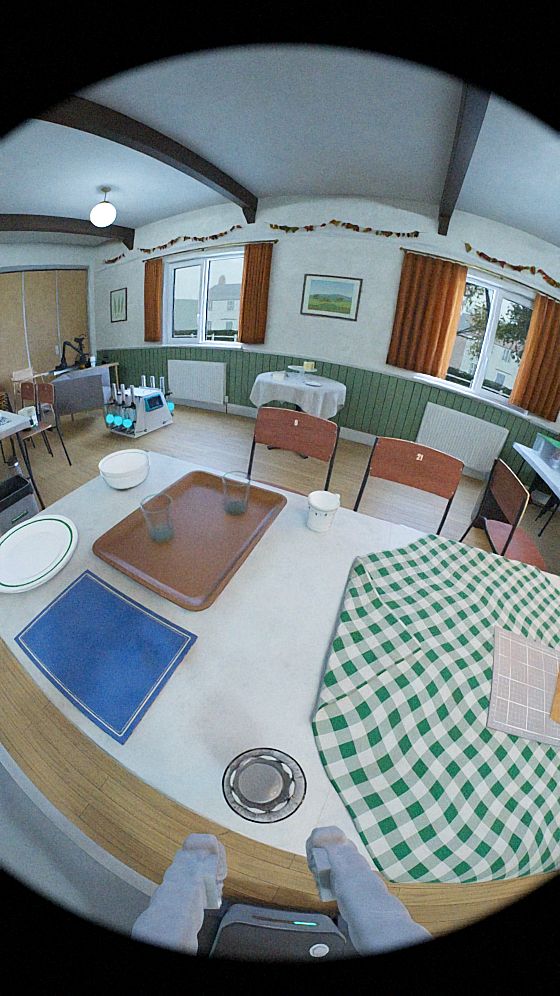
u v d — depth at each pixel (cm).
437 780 23.8
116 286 328.8
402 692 36.7
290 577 56.4
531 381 208.1
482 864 10.2
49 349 325.7
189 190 177.9
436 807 20.2
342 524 72.9
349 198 182.1
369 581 56.7
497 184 85.3
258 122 77.3
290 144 104.5
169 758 25.8
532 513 240.9
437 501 235.7
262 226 228.9
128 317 354.2
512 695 33.2
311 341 291.7
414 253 196.8
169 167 126.6
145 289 309.6
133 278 313.4
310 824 20.2
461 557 65.0
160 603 47.2
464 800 20.2
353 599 51.2
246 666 39.6
